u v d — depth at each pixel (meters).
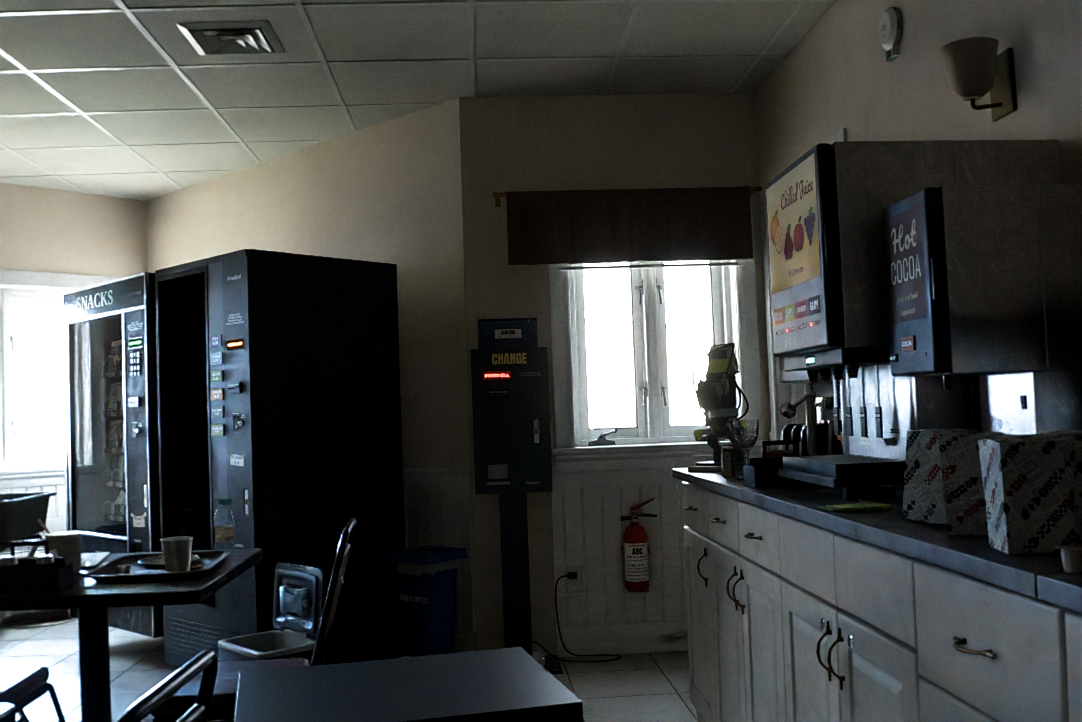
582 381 4.920
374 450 4.639
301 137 5.388
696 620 3.398
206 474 4.397
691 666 3.501
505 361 4.456
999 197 1.967
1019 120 2.532
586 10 3.805
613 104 4.853
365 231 5.252
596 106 4.848
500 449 4.438
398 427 4.752
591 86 4.718
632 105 4.859
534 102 4.830
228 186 6.106
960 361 1.947
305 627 3.884
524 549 4.574
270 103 4.782
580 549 4.742
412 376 5.005
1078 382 1.960
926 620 1.616
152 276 4.762
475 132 4.807
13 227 6.107
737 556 2.833
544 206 4.648
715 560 3.091
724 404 3.393
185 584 2.450
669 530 4.771
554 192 4.642
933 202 1.960
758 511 2.593
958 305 1.952
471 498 4.726
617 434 4.919
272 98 4.708
